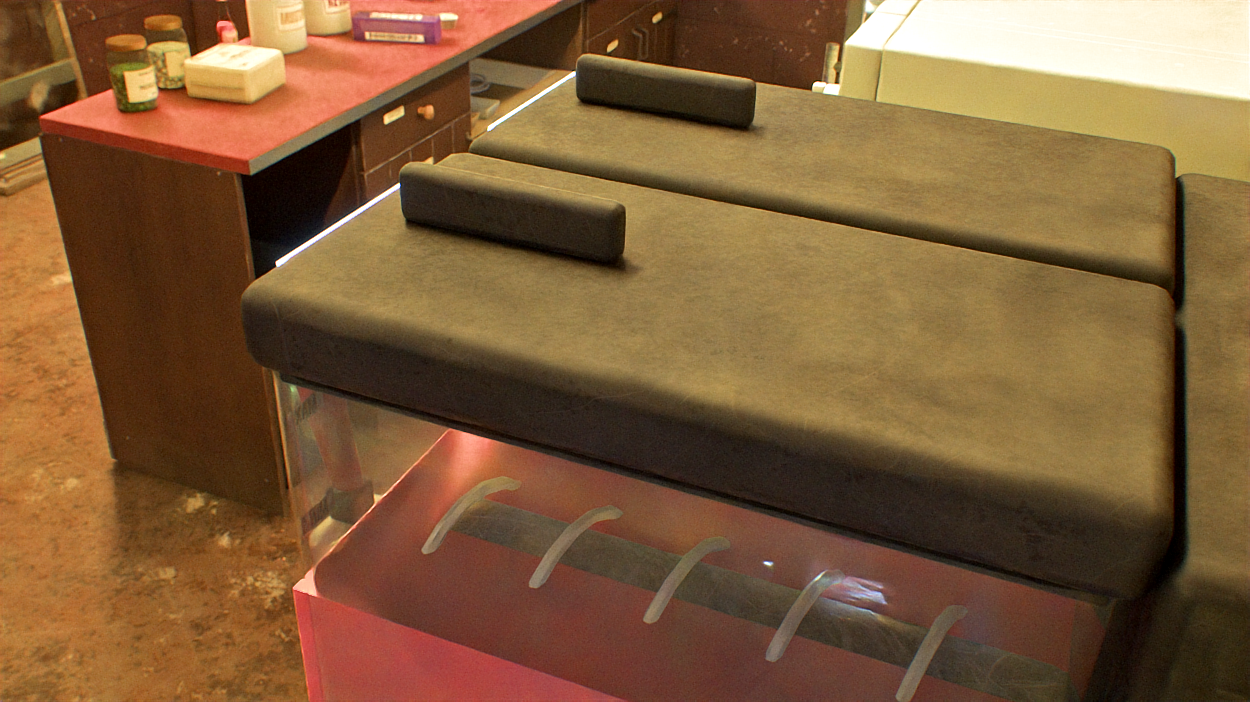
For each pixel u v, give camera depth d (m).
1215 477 0.453
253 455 2.751
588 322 0.508
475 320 0.506
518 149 0.688
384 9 3.352
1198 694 0.422
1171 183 0.684
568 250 0.559
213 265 2.507
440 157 3.086
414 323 0.503
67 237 2.643
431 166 0.576
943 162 0.691
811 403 0.458
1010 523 0.426
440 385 0.502
